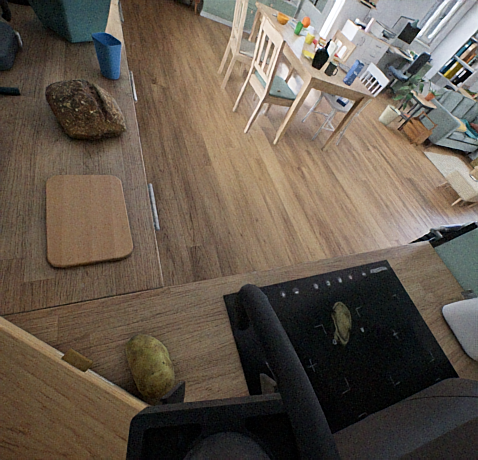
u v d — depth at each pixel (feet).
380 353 1.870
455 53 17.653
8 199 1.441
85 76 2.269
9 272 1.255
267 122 9.135
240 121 8.438
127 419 0.775
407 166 12.271
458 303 2.340
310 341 1.695
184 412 0.422
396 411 0.248
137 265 1.526
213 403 0.451
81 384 0.777
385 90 17.865
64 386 0.759
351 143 11.105
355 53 16.145
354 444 0.218
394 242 8.125
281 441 0.454
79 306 1.294
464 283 2.825
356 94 7.433
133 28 9.010
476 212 12.573
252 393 1.380
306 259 6.158
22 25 2.309
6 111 1.750
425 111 14.823
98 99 1.826
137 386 1.136
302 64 6.700
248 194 6.613
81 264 1.384
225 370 1.401
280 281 1.884
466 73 17.330
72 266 1.368
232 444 0.362
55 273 1.332
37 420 0.700
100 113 1.798
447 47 18.814
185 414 0.421
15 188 1.489
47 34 2.380
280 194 7.146
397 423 0.228
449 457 0.175
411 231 8.951
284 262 5.827
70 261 1.357
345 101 8.956
